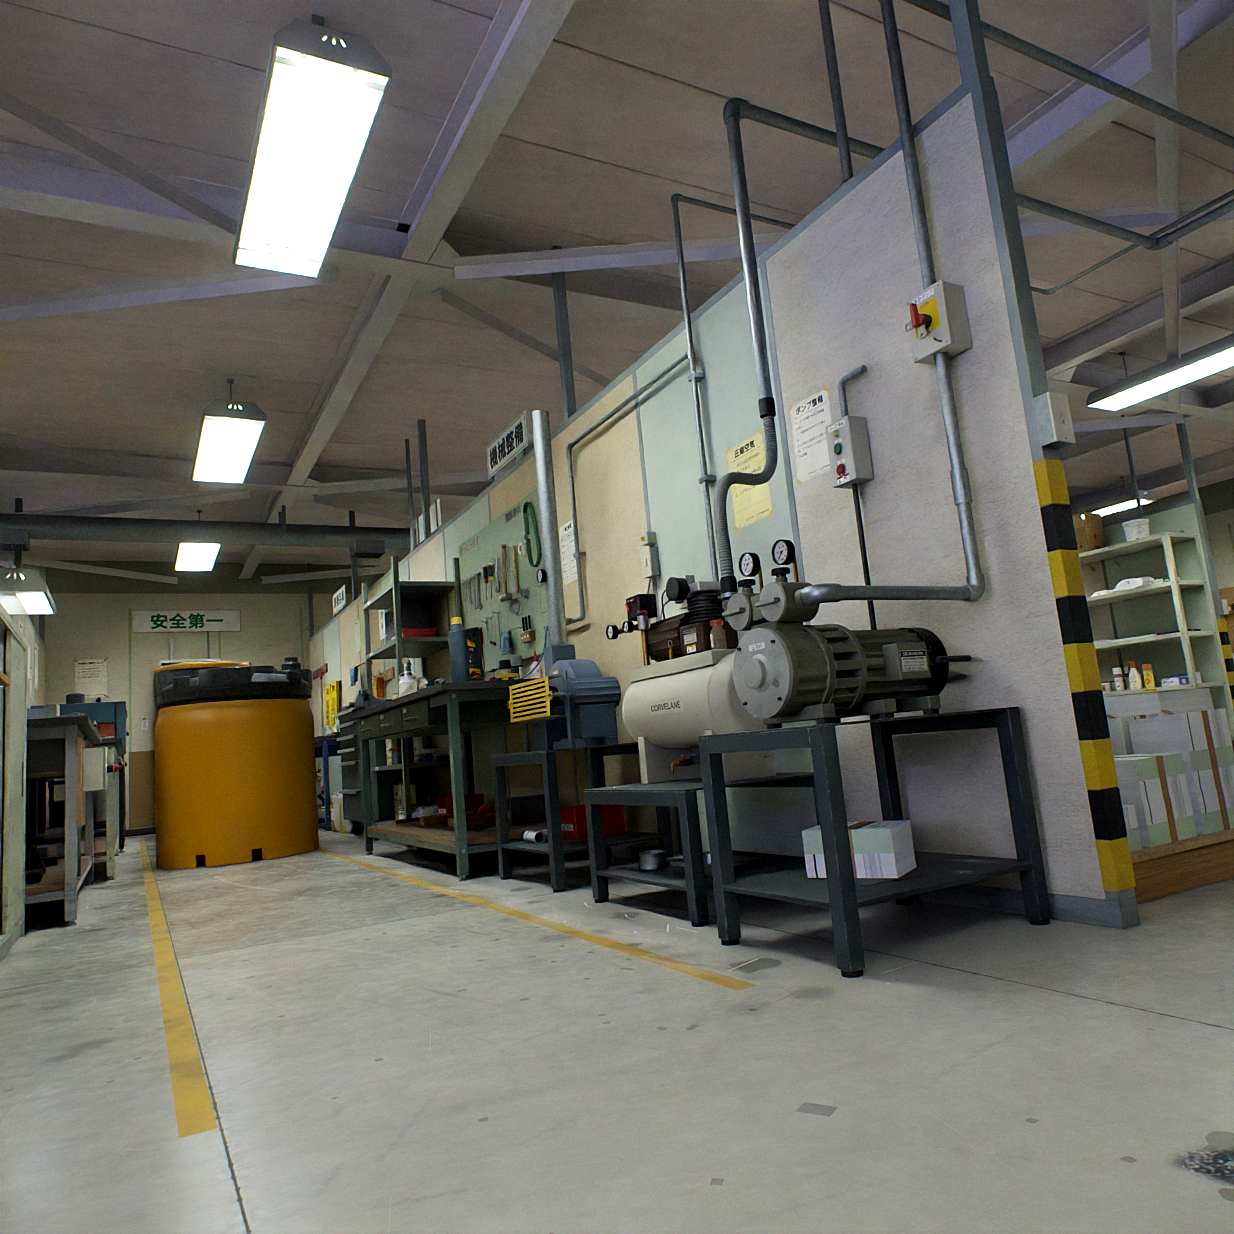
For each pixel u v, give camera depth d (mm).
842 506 2693
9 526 6833
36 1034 1896
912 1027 1445
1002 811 2205
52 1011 2086
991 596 2229
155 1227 1017
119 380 5575
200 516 8574
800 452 2858
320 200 3475
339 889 3759
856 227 2634
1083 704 2011
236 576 10522
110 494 7699
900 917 2253
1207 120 4011
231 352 5344
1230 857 2370
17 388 5556
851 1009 1565
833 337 2723
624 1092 1286
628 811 3866
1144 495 10041
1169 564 7219
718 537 2275
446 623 6079
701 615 2749
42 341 5012
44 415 5985
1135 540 7465
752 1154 1061
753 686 2043
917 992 1627
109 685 9703
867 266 2596
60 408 5899
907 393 2465
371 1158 1145
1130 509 11992
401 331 5278
